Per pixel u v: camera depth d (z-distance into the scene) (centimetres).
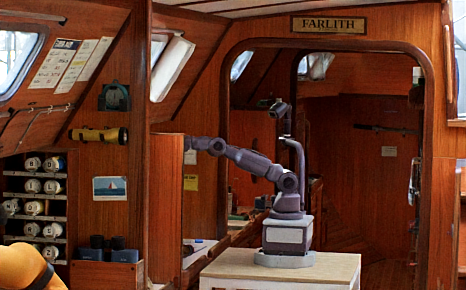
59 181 311.6
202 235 471.5
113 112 319.1
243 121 607.3
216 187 468.8
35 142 306.0
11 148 288.7
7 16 230.8
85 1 270.9
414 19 447.6
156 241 384.8
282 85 656.5
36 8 243.9
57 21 262.3
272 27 459.1
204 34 429.4
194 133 468.8
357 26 450.6
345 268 404.6
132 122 317.1
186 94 467.7
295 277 386.3
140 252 319.6
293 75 654.0
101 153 320.7
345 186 926.6
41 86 280.4
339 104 922.4
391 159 917.5
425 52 447.8
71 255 317.3
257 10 428.1
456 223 425.7
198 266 404.4
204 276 391.7
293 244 402.2
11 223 321.9
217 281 391.1
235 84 578.6
